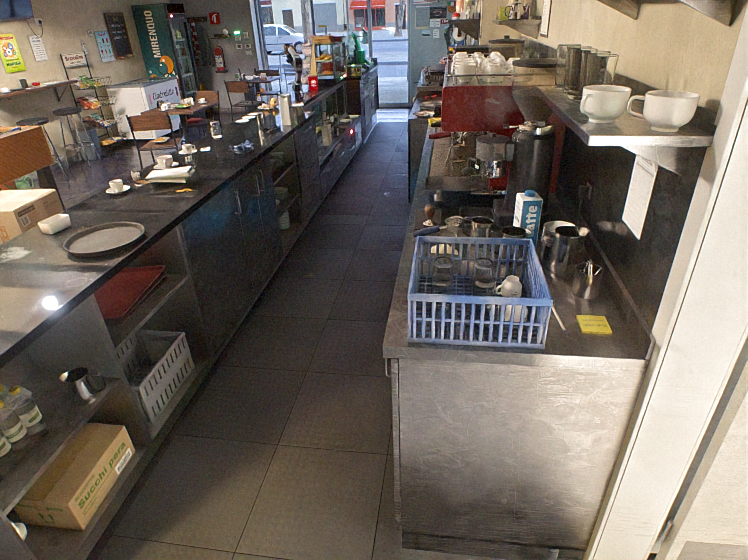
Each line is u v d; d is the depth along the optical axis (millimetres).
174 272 2264
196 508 1856
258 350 2730
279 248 3449
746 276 976
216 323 2520
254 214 2971
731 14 858
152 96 7257
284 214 3843
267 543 1722
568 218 1927
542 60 1584
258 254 3061
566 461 1360
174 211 2136
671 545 1426
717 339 1060
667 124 922
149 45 7851
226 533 1761
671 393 1151
